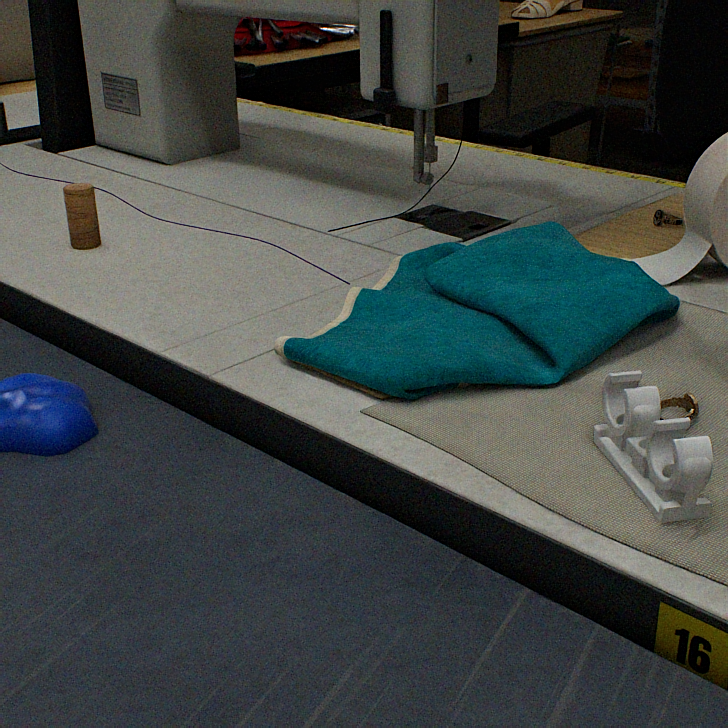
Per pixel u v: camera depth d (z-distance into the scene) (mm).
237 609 422
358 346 569
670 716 366
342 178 947
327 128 1136
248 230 810
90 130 1094
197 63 988
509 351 566
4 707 374
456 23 742
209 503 493
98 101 1038
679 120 1670
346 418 526
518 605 421
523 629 408
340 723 364
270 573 443
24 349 659
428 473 477
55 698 378
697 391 547
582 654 395
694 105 1653
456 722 364
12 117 1206
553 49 2301
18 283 710
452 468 480
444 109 2374
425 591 430
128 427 563
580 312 585
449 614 417
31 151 1055
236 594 430
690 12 1623
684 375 564
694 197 691
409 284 687
